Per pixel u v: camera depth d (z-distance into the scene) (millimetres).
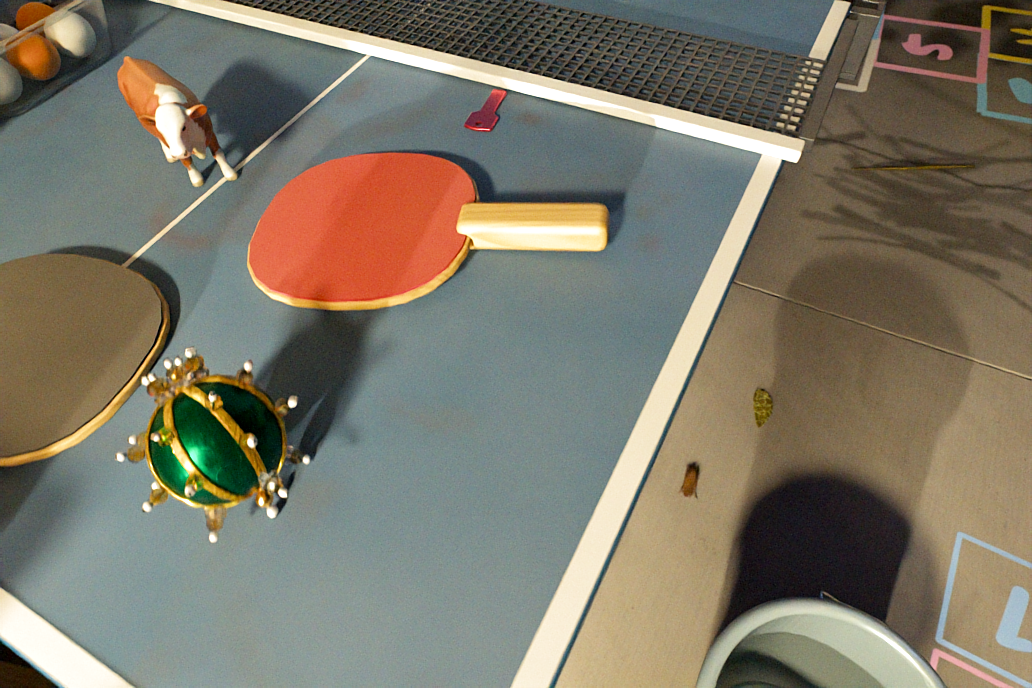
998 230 1438
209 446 281
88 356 378
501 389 361
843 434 1162
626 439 339
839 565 1026
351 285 396
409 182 450
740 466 1136
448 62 542
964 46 1879
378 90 546
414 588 299
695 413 1204
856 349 1269
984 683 919
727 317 1333
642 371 363
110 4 671
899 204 1504
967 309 1313
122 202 477
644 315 387
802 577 1018
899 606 985
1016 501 1072
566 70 539
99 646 291
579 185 459
